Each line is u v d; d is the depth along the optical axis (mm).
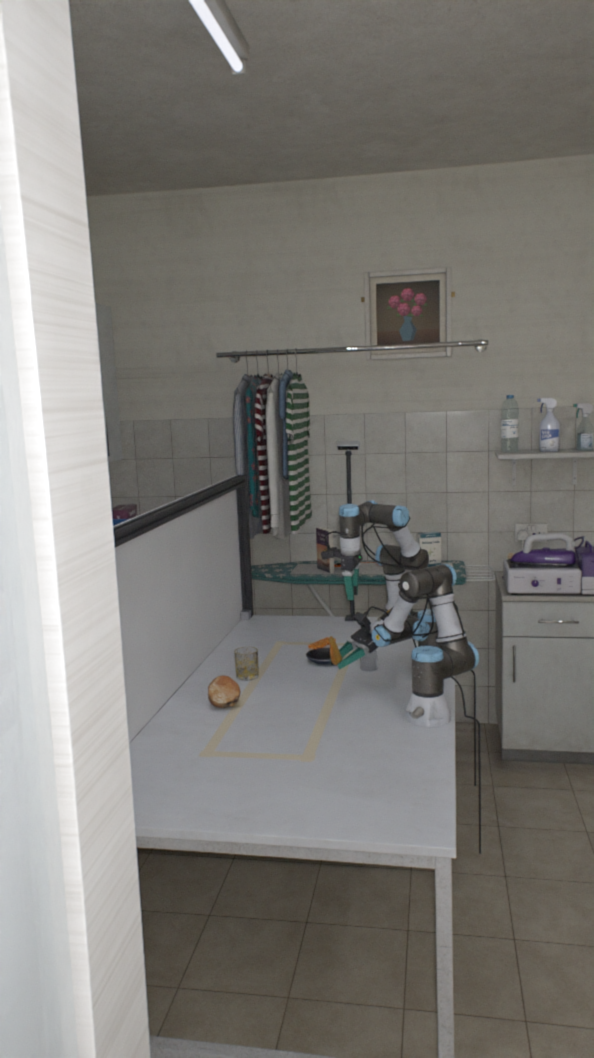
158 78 2574
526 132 3274
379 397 3972
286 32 2280
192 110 2868
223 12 2073
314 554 4165
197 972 2475
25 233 533
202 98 2756
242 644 3100
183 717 2426
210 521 3018
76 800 600
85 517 617
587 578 3496
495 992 2355
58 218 579
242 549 3416
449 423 3939
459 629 2382
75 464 601
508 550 3998
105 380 3533
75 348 603
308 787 1973
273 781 2010
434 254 3817
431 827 1778
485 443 3927
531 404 3862
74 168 606
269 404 3550
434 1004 2317
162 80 2591
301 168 3656
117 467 4258
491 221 3752
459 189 3751
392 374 3943
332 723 2341
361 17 2208
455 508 4005
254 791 1964
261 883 2897
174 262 4023
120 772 681
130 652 2271
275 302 3976
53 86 576
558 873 2899
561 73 2671
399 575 2696
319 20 2215
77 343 606
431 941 2571
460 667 2346
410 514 4047
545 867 2936
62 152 587
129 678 2264
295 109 2894
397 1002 2328
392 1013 2290
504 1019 2258
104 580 651
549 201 3698
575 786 3505
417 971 2445
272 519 3627
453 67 2576
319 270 3915
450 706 2434
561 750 3648
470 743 3948
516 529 3945
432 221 3793
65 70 595
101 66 2470
